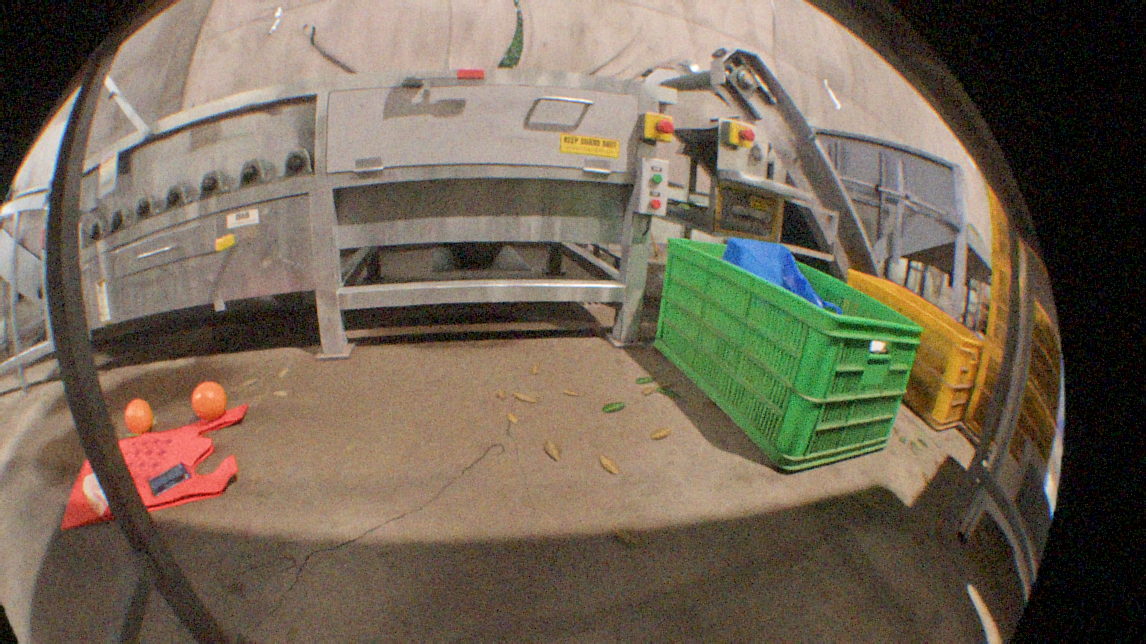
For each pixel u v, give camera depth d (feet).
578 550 1.910
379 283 5.770
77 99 0.246
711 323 3.057
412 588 1.688
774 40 6.106
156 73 3.042
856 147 4.345
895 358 2.159
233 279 3.117
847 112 6.938
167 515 1.827
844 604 1.475
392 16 5.460
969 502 1.854
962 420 2.885
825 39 5.770
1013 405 1.074
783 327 2.290
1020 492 0.992
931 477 2.212
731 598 1.626
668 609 1.608
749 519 2.053
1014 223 0.565
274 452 2.423
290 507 2.035
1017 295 0.797
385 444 2.564
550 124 2.959
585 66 6.460
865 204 4.571
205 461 2.277
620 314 3.899
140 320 4.924
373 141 2.817
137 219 2.586
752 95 3.185
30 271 2.195
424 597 1.653
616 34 6.157
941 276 10.105
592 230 3.624
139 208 2.507
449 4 5.516
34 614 0.701
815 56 6.205
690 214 4.013
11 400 2.604
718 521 2.053
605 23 6.020
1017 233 0.605
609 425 2.827
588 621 1.576
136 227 2.597
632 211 3.415
